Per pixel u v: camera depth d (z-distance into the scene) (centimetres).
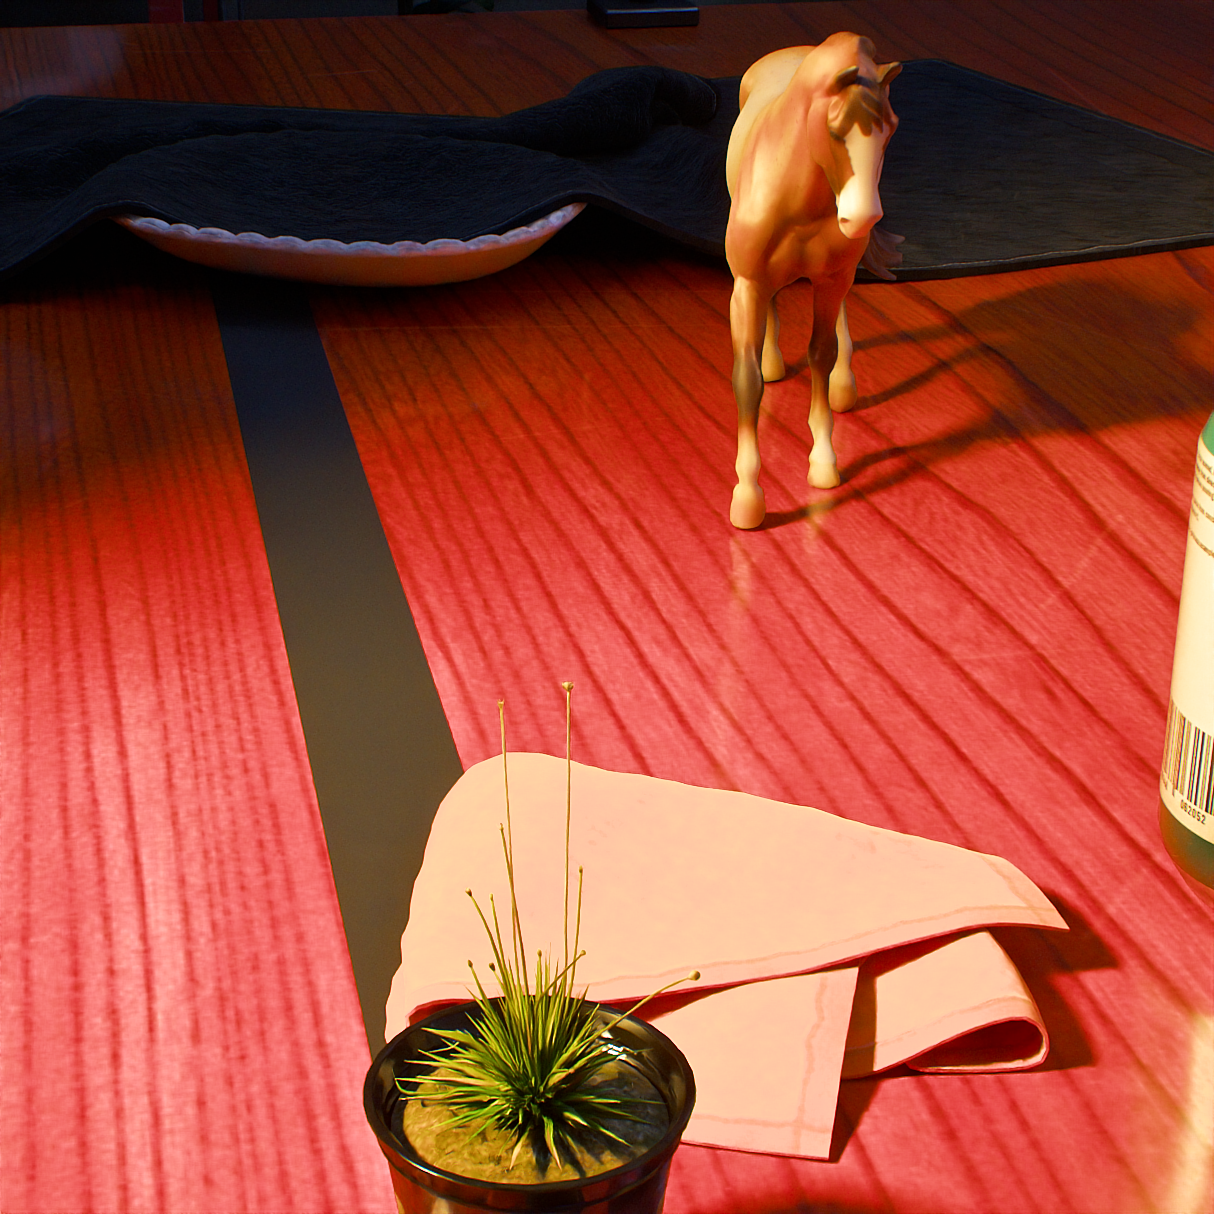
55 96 129.9
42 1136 46.8
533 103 130.9
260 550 73.6
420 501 77.4
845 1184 45.6
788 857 53.5
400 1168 38.6
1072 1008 51.0
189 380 88.2
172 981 51.8
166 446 81.9
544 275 100.8
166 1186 45.4
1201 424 84.4
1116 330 94.3
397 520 75.9
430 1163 38.8
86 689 64.8
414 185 103.5
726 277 100.7
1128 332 94.0
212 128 112.4
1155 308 97.0
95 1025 50.3
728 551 73.7
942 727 63.0
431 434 83.1
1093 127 124.4
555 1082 38.4
